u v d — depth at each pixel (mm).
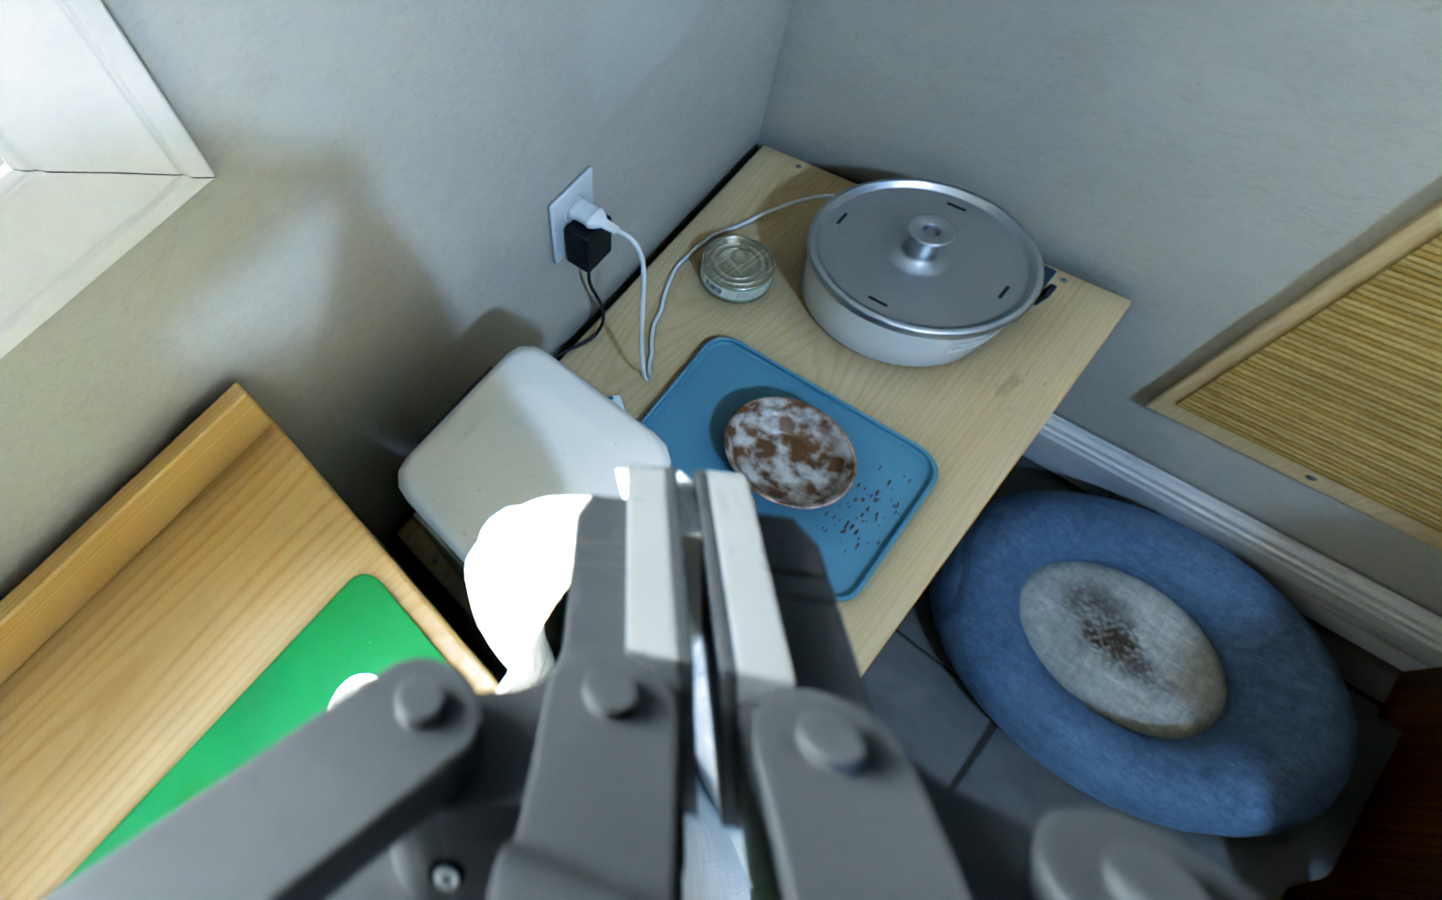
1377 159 604
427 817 67
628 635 79
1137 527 947
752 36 892
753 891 69
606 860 58
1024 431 781
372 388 723
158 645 505
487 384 652
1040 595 983
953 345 789
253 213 489
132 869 63
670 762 64
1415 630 837
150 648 506
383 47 488
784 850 57
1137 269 813
